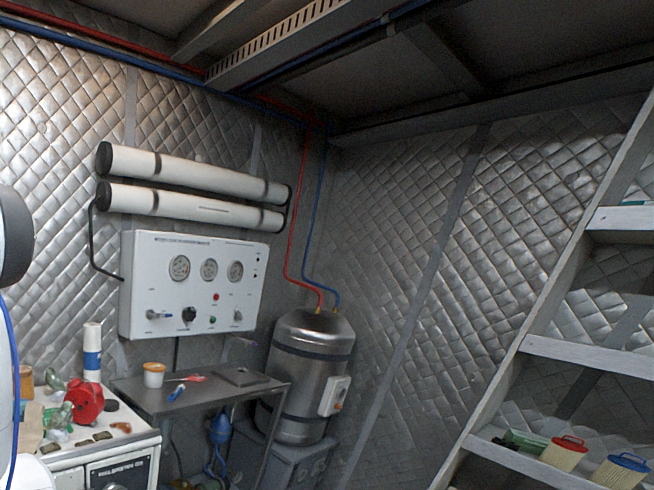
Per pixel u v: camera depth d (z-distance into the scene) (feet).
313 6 2.211
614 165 2.089
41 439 2.978
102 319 4.204
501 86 3.094
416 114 3.496
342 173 4.830
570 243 2.370
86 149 3.218
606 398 2.901
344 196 4.891
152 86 3.204
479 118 3.199
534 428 3.435
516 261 3.323
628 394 2.769
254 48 2.725
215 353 5.395
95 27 2.748
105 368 4.548
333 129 4.513
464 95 3.375
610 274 2.741
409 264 4.308
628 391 2.766
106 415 3.492
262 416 5.801
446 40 2.575
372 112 4.201
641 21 2.126
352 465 5.676
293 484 5.646
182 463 6.235
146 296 3.910
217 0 2.505
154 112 3.336
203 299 4.319
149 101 3.261
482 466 3.948
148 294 3.910
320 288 5.630
